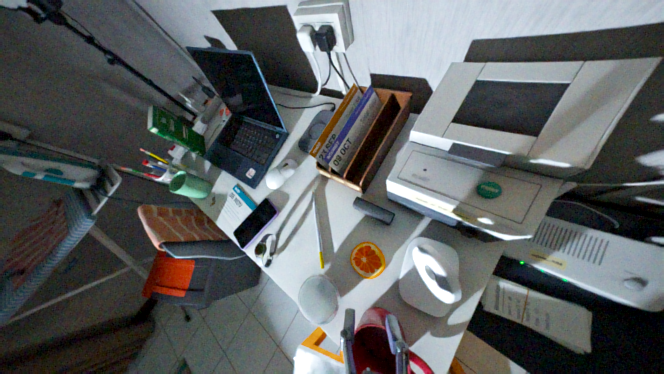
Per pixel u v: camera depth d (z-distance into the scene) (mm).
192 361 1288
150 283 962
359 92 447
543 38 270
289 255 455
